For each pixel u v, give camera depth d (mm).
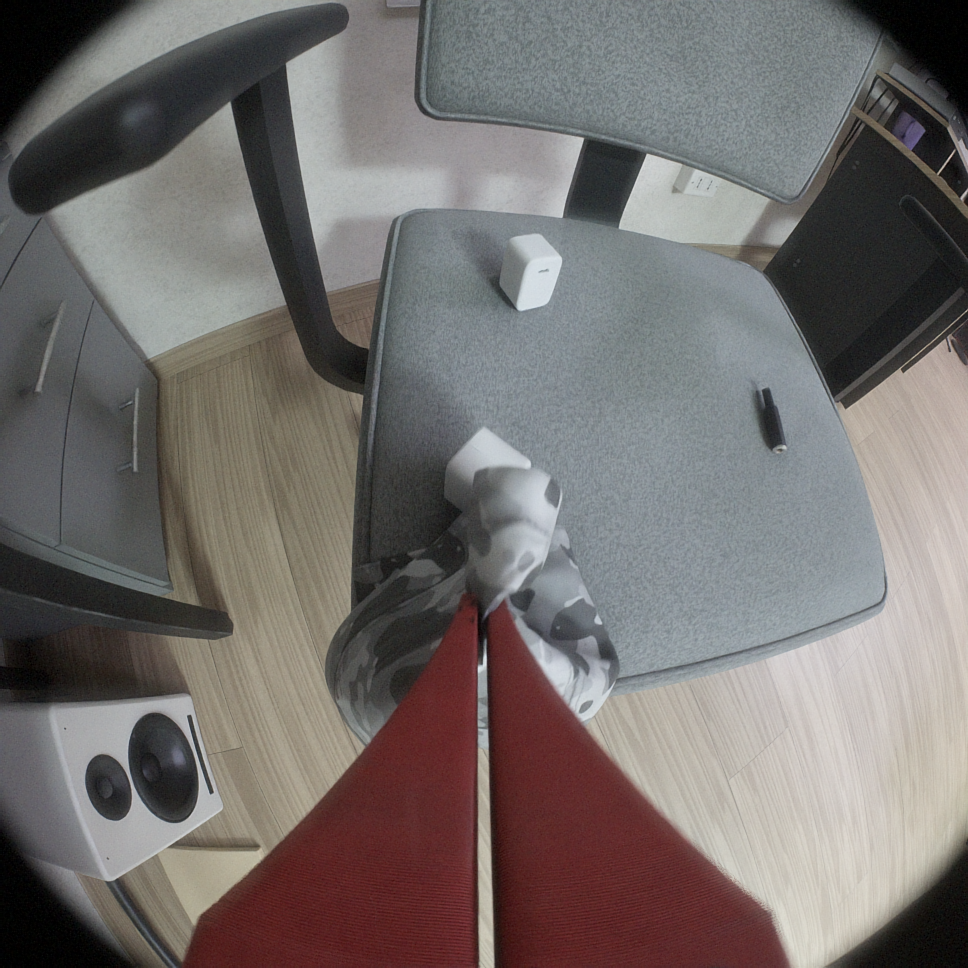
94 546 373
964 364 1647
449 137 562
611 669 168
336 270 744
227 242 560
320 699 560
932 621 755
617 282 313
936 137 345
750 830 522
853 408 1012
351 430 743
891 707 640
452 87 232
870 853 461
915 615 754
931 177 379
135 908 267
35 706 209
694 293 325
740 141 253
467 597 91
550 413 263
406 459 236
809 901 422
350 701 143
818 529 249
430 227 325
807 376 329
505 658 68
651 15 161
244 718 524
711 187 800
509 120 266
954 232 418
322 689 567
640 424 269
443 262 301
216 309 674
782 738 605
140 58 191
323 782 506
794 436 284
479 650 85
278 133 139
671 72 206
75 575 248
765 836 514
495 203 742
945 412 1222
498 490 103
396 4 296
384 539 220
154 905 305
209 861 385
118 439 495
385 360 271
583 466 250
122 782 269
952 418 1227
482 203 731
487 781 544
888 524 856
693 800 550
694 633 218
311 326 262
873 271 712
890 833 480
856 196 643
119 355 529
